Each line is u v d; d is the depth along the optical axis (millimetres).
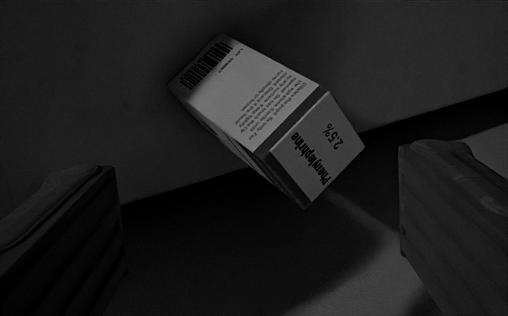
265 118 215
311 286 283
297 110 209
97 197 114
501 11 355
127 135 260
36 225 93
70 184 113
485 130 421
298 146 210
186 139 277
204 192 353
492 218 83
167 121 268
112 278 120
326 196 349
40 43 225
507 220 81
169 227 323
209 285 283
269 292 279
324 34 293
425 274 112
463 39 348
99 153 257
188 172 285
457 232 92
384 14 308
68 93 239
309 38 290
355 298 275
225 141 250
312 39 291
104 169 125
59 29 227
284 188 219
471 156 115
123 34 241
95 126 251
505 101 463
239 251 305
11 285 78
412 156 118
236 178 366
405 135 415
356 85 319
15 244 86
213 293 279
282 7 274
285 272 291
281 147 206
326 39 295
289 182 215
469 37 350
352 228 322
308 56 294
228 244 310
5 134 233
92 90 244
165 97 262
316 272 291
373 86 326
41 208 100
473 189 93
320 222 327
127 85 251
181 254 303
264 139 209
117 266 125
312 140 212
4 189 242
